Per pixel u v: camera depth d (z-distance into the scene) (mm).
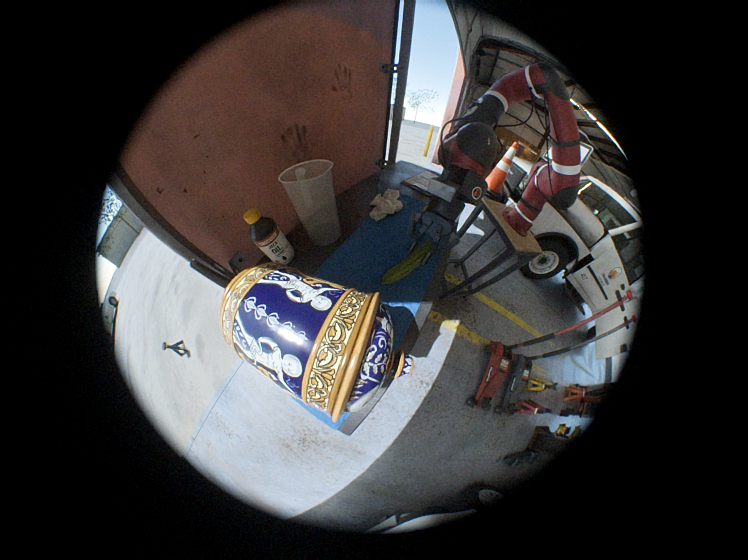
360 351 90
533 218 388
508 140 3292
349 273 321
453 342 949
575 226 461
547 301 1074
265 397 603
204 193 177
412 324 263
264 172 307
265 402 576
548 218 703
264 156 275
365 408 168
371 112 477
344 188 705
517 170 1007
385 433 542
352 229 399
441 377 793
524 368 584
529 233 492
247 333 92
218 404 390
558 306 996
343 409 74
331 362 86
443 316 1079
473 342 931
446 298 1172
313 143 386
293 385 79
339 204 465
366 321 108
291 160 362
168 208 98
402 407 673
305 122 301
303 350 89
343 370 81
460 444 384
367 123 516
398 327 259
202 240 219
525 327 933
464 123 212
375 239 379
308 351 89
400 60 231
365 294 163
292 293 126
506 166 895
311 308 116
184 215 146
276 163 324
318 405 76
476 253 1487
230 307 101
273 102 177
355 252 354
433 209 246
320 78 202
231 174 221
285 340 92
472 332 983
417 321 267
